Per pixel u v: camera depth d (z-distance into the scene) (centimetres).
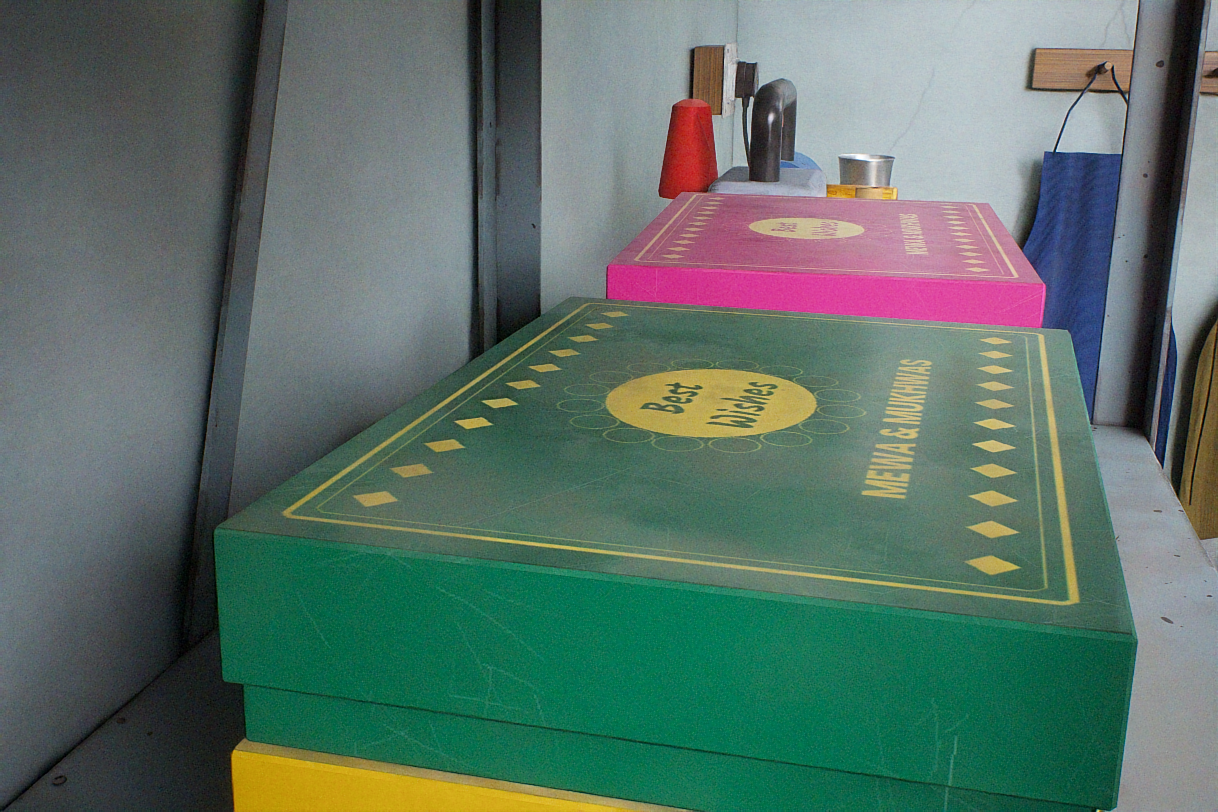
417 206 83.9
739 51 223.3
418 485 31.8
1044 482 32.7
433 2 84.0
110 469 52.9
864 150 223.2
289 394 68.0
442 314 89.9
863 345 45.9
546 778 28.8
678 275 59.6
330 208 71.2
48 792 47.2
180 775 48.3
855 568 27.4
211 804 46.6
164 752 49.8
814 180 119.1
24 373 47.2
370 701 29.1
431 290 87.4
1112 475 81.7
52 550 49.5
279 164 65.1
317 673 29.3
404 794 29.4
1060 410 38.7
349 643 28.9
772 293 59.1
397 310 81.8
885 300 58.4
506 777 29.1
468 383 40.5
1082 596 26.3
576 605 27.3
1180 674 57.0
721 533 29.2
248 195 60.3
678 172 124.5
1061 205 213.3
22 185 46.3
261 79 60.7
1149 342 89.9
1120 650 24.7
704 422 37.0
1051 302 218.7
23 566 47.9
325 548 28.4
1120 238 88.7
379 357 79.5
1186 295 218.8
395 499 30.9
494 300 97.8
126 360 53.4
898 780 26.8
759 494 31.6
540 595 27.4
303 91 67.1
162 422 56.4
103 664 53.4
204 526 58.6
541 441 35.2
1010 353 45.2
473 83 92.7
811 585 26.6
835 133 223.5
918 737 26.2
